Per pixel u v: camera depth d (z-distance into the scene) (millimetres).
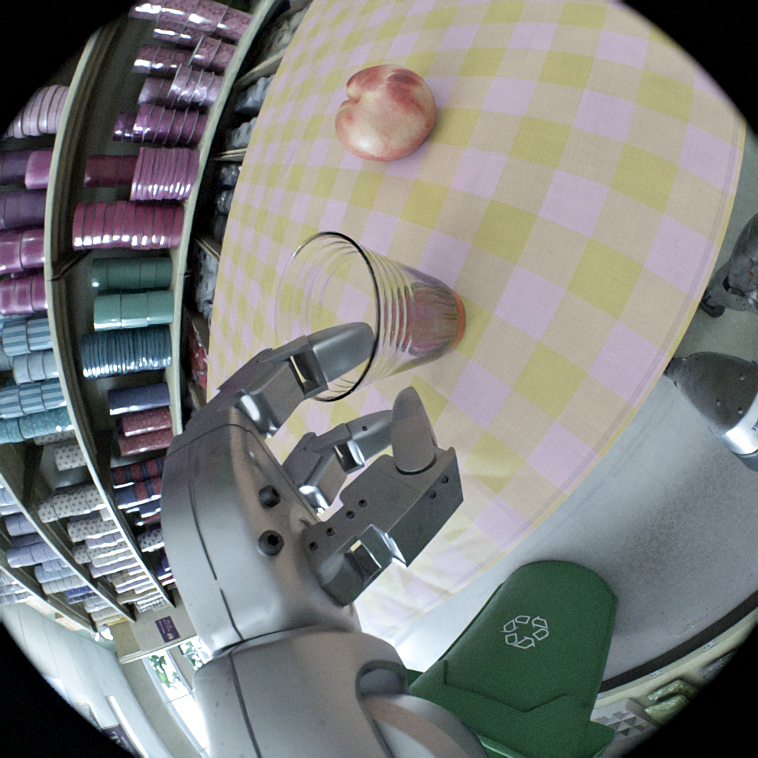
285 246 391
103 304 721
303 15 442
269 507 73
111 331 859
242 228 492
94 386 1131
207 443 82
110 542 1148
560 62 119
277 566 59
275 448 488
